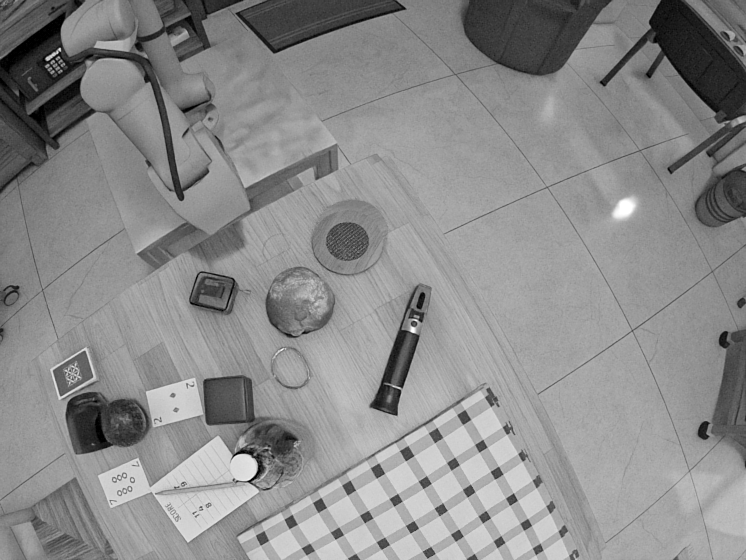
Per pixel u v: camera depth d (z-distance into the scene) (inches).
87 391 28.28
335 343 28.52
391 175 29.13
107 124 31.65
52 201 59.27
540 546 27.25
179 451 28.12
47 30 40.05
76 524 39.19
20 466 57.10
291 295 26.14
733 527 57.09
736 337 53.53
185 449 28.13
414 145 59.78
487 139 59.97
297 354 28.47
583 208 59.52
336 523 27.32
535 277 58.87
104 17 11.22
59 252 58.80
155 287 28.66
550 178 59.72
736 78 31.60
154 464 28.07
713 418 58.04
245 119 31.61
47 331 58.16
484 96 60.44
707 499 57.36
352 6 61.22
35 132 56.24
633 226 59.50
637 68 61.65
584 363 58.31
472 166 59.68
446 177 59.54
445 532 27.48
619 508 57.30
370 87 60.34
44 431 57.41
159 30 20.04
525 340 58.41
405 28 61.21
